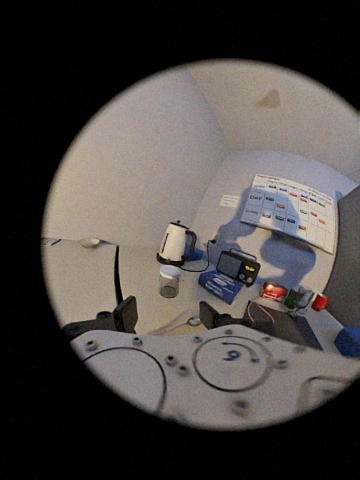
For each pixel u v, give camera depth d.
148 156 0.174
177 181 0.452
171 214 0.536
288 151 0.439
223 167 0.733
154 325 0.078
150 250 0.400
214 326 0.058
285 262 0.476
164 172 0.328
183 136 0.236
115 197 0.137
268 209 0.531
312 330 0.102
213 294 0.282
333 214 0.311
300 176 0.432
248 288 0.424
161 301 0.150
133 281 0.140
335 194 0.284
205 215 0.732
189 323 0.126
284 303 0.300
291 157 0.447
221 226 0.663
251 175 0.606
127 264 0.175
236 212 0.629
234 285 0.314
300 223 0.441
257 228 0.564
